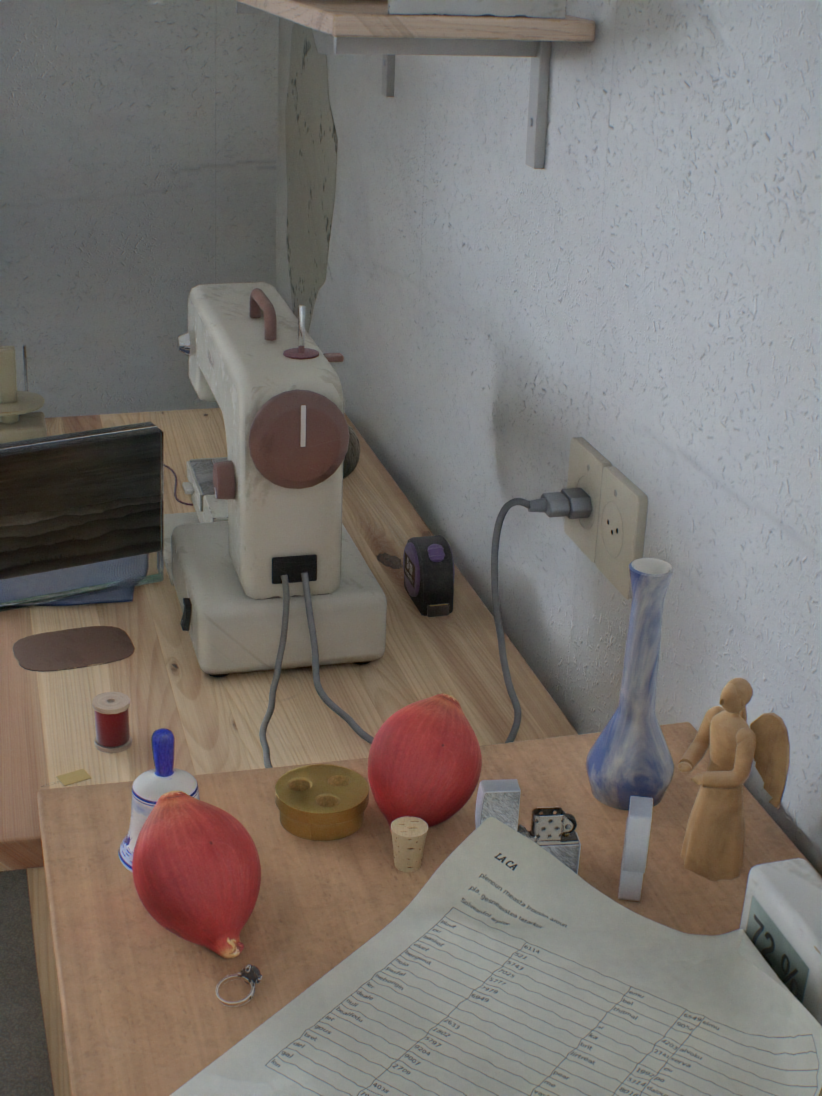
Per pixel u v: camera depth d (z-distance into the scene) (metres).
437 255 1.709
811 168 0.920
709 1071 0.767
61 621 1.474
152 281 2.607
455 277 1.650
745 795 1.018
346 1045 0.780
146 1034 0.781
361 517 1.745
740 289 1.026
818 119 0.906
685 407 1.125
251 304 1.452
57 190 2.505
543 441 1.424
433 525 1.804
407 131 1.790
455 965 0.844
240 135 2.550
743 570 1.054
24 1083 1.925
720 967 0.841
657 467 1.181
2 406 1.892
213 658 1.357
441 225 1.686
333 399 1.308
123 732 1.254
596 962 0.850
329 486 1.334
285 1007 0.806
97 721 1.249
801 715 0.986
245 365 1.326
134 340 2.638
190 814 0.842
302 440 1.275
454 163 1.623
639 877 0.897
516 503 1.288
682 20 1.071
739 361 1.036
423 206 1.748
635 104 1.164
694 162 1.076
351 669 1.406
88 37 2.422
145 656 1.414
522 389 1.469
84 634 1.447
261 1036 0.783
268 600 1.359
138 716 1.312
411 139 1.776
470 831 0.970
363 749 1.276
